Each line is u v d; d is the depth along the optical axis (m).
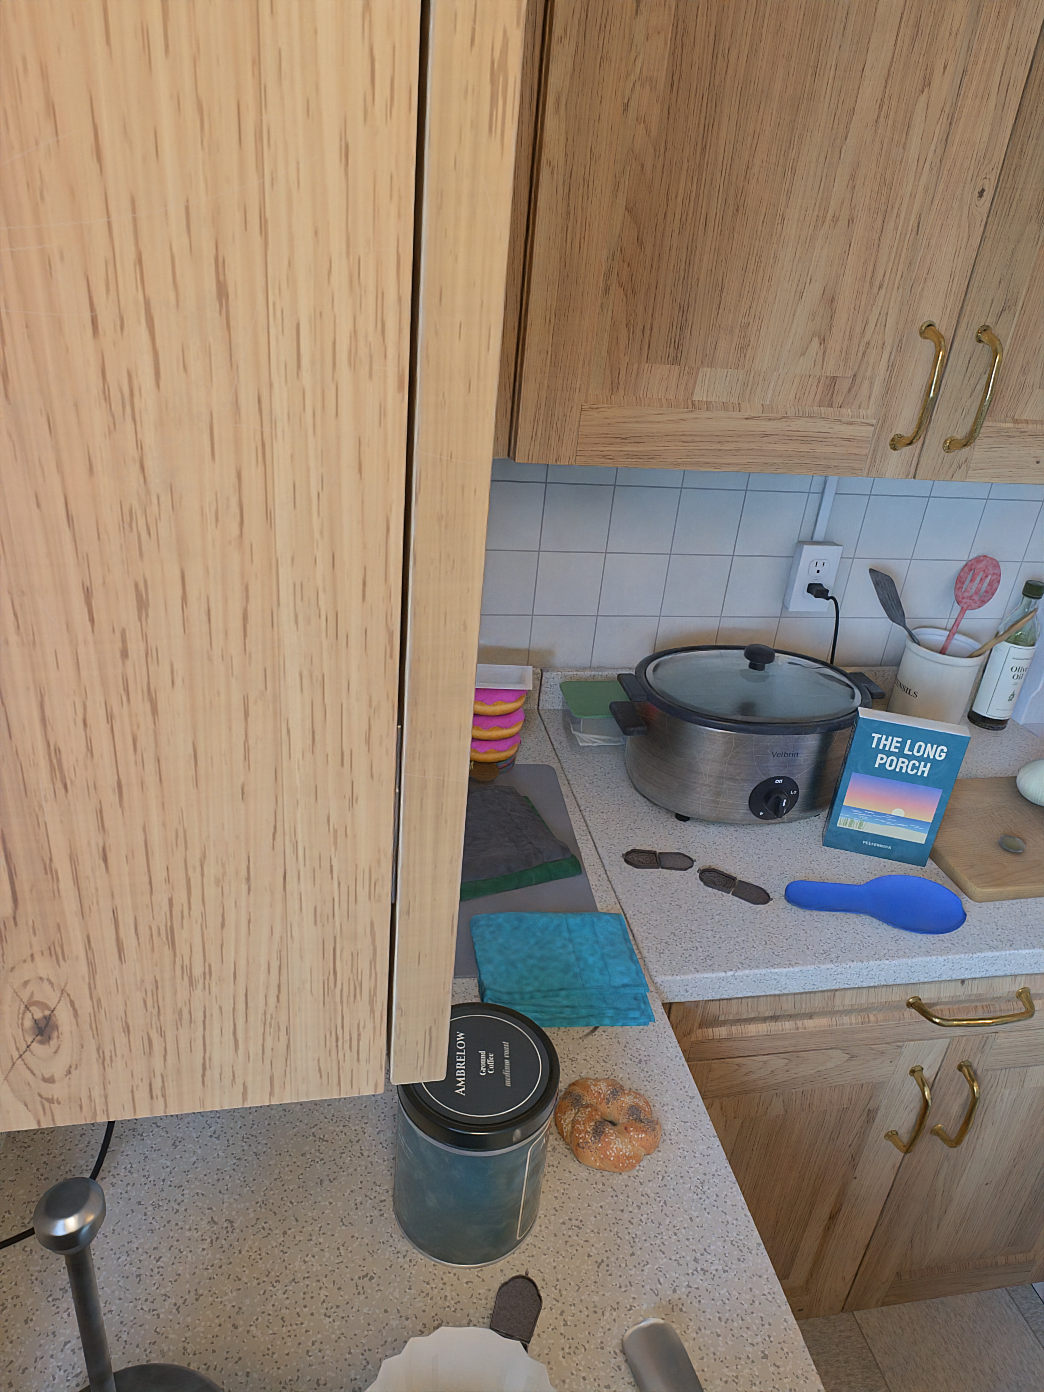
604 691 1.482
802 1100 1.256
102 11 0.163
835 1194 1.378
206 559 0.210
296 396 0.198
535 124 0.940
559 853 1.157
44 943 0.249
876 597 1.613
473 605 0.229
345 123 0.177
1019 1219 1.495
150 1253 0.724
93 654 0.215
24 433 0.191
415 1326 0.694
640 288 1.000
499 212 0.191
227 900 0.254
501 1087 0.701
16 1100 0.272
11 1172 0.772
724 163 0.960
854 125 0.967
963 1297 1.679
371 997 0.280
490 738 1.311
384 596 0.222
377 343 0.196
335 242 0.186
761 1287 0.743
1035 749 1.602
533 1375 0.589
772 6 0.905
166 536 0.206
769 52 0.922
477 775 1.323
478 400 0.207
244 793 0.240
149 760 0.230
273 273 0.187
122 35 0.165
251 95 0.173
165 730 0.227
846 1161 1.345
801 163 0.974
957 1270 1.532
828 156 0.976
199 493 0.203
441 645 0.233
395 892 0.273
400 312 0.194
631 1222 0.781
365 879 0.259
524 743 1.465
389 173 0.183
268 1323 0.687
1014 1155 1.407
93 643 0.214
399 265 0.190
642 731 1.277
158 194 0.177
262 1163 0.798
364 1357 0.673
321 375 0.197
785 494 1.491
